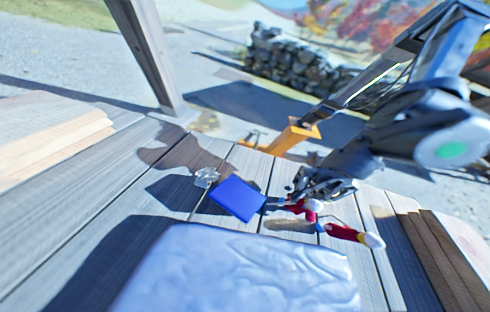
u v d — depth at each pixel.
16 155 0.186
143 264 0.143
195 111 1.201
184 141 0.344
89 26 1.942
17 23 1.475
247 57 2.286
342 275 0.185
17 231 0.173
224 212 0.257
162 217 0.225
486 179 2.182
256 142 1.095
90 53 1.473
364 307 0.218
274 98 2.031
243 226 0.249
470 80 1.675
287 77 2.438
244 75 2.288
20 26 1.452
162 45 0.635
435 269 0.277
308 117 0.519
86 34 1.749
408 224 0.345
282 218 0.280
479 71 1.480
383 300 0.232
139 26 0.516
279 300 0.152
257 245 0.185
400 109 0.159
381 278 0.255
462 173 2.076
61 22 1.783
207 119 1.265
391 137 0.144
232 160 0.346
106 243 0.187
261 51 2.146
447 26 0.184
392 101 0.179
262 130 1.389
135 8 0.469
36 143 0.198
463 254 0.259
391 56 0.281
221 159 0.338
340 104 0.421
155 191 0.248
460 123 0.107
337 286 0.175
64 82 1.083
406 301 0.240
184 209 0.241
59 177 0.223
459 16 0.174
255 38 2.019
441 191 1.551
